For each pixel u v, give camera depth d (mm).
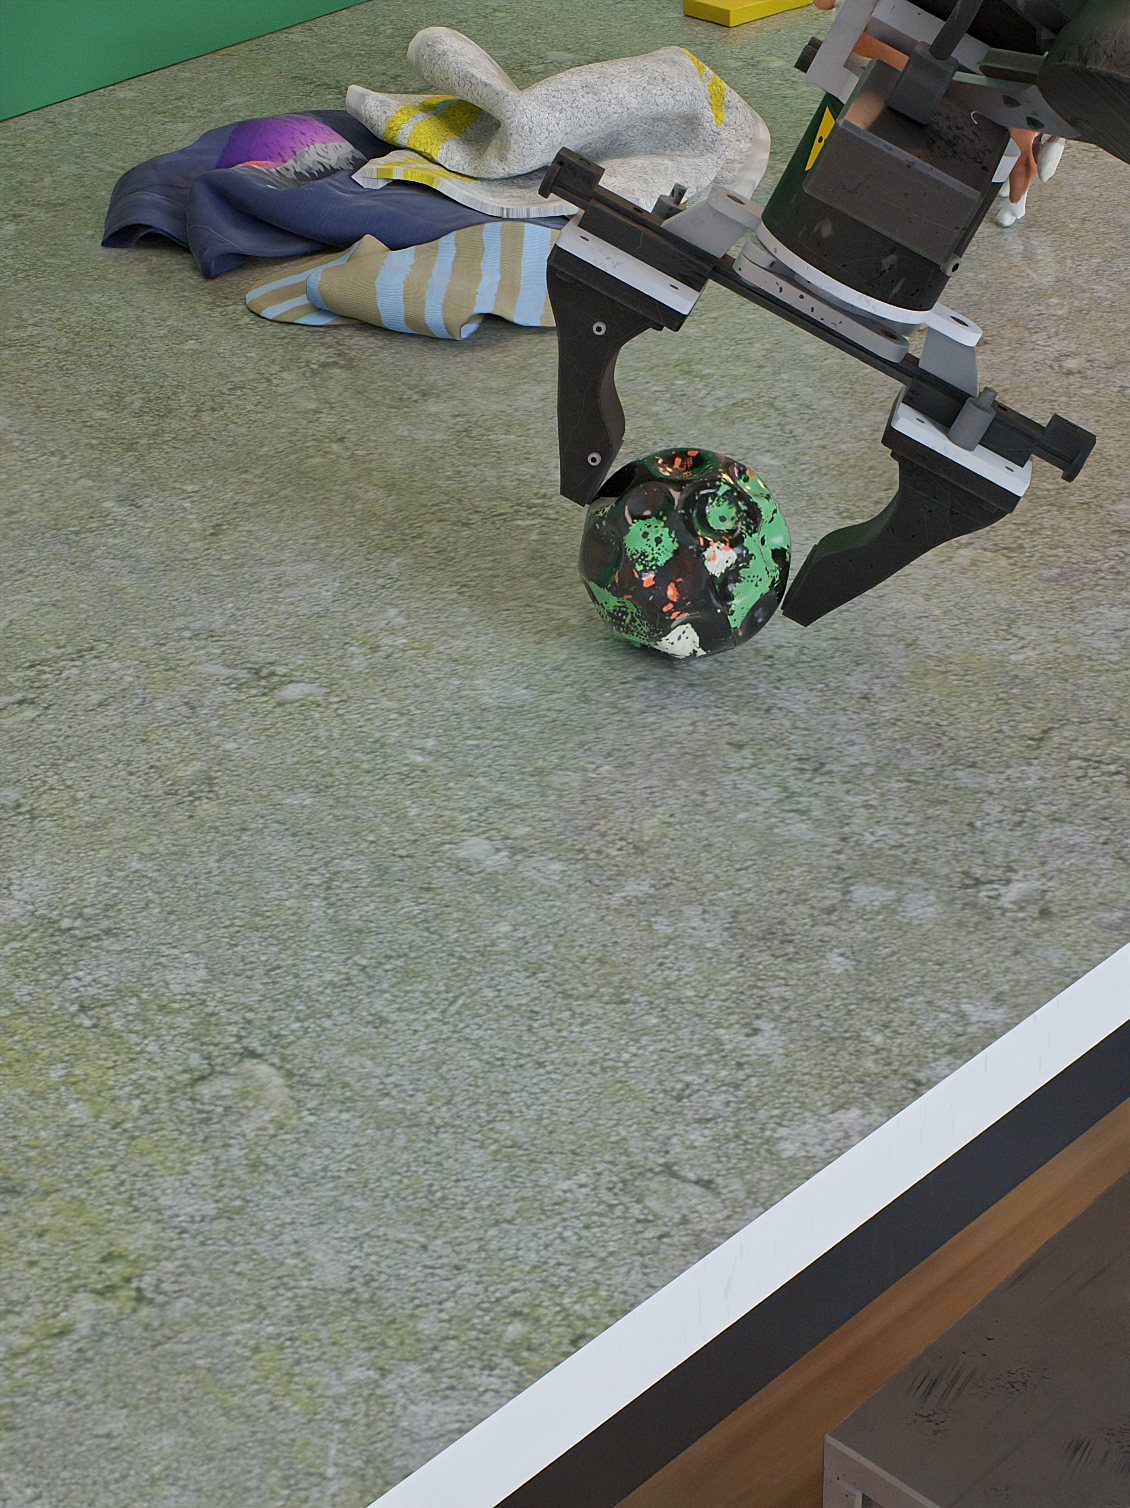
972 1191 730
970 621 857
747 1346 676
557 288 797
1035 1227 1664
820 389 998
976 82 725
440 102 1196
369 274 1053
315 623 870
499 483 945
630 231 790
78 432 989
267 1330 611
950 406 792
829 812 772
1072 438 794
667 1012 700
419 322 1037
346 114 1214
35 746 815
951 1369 926
